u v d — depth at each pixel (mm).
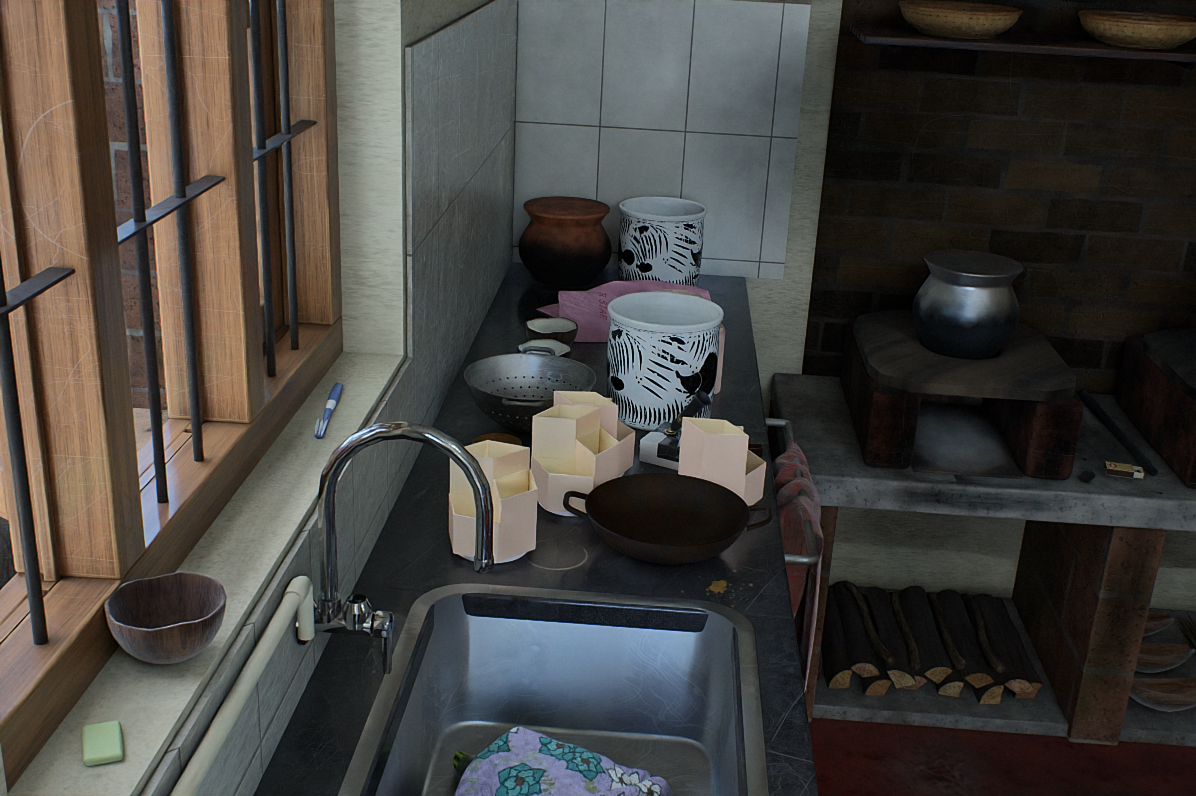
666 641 1710
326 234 1853
